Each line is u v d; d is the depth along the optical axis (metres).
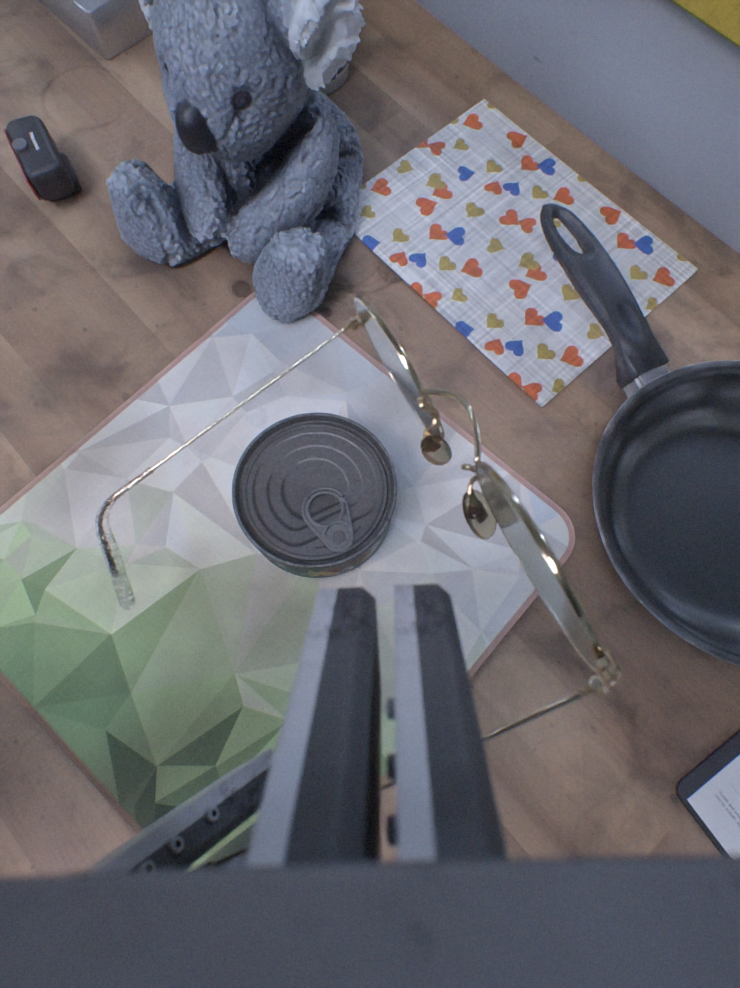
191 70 0.344
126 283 0.481
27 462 0.432
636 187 0.521
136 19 0.546
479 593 0.406
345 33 0.345
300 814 0.054
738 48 0.510
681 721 0.385
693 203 0.624
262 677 0.386
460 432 0.443
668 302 0.485
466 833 0.051
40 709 0.378
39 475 0.426
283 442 0.396
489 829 0.052
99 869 0.103
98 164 0.517
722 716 0.387
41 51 0.556
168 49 0.347
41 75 0.547
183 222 0.462
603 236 0.502
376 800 0.076
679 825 0.367
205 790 0.136
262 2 0.333
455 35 0.573
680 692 0.391
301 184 0.426
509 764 0.375
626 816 0.368
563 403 0.455
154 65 0.554
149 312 0.473
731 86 0.531
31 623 0.394
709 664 0.397
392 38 0.571
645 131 0.614
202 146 0.369
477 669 0.393
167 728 0.376
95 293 0.477
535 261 0.493
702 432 0.445
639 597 0.370
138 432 0.438
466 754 0.060
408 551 0.414
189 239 0.468
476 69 0.560
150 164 0.518
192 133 0.361
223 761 0.370
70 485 0.424
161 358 0.460
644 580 0.404
